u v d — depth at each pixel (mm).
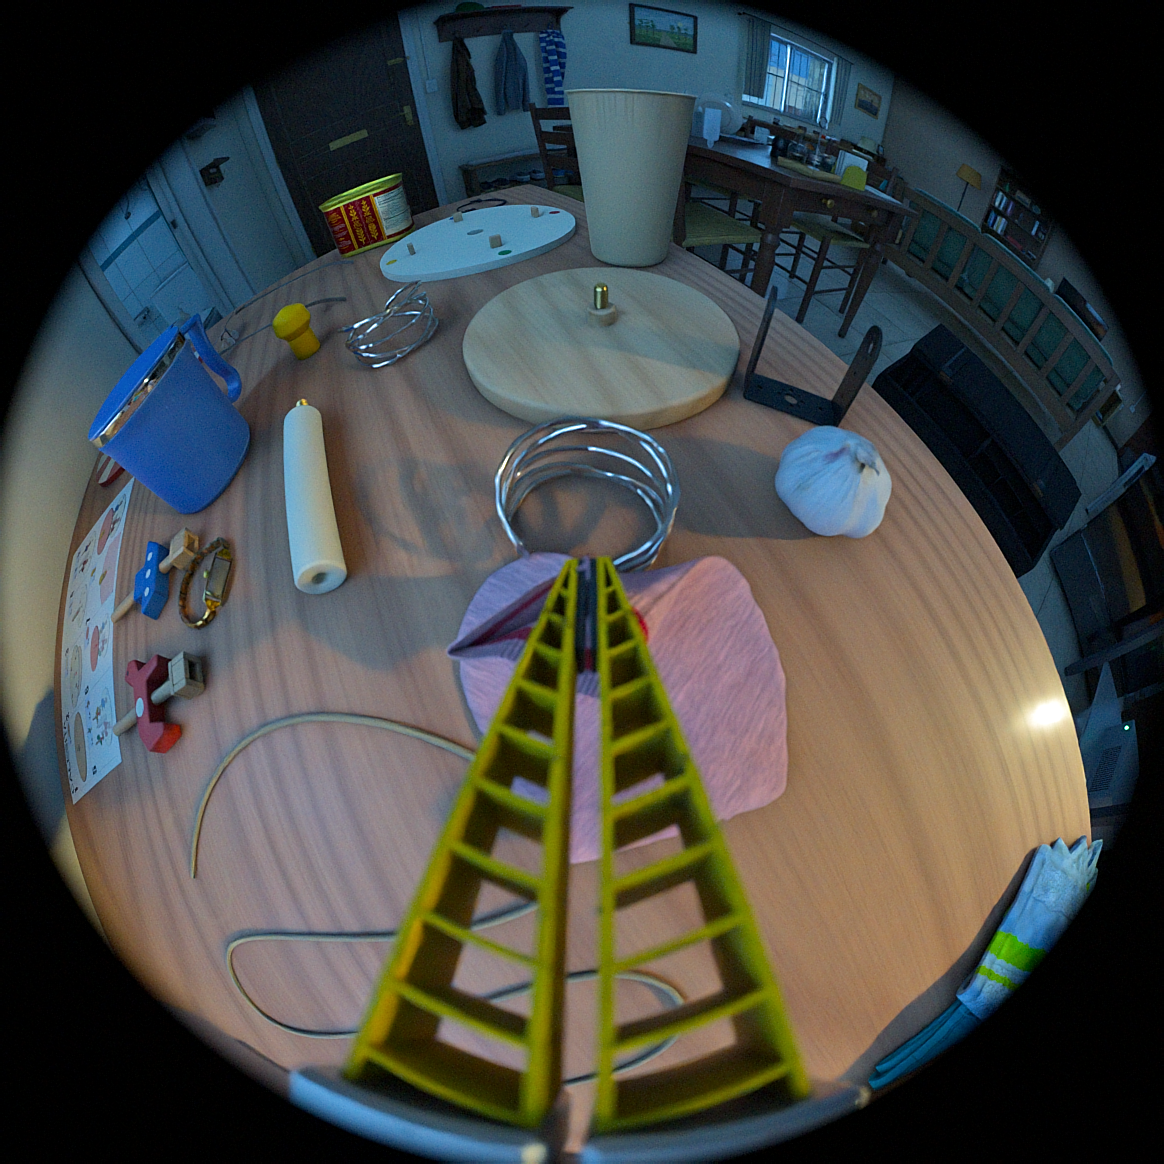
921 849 103
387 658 148
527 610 127
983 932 71
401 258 285
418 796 127
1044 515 796
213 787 124
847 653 140
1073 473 1120
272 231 1306
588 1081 71
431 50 735
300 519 148
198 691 140
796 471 142
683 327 196
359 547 168
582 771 120
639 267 257
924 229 1182
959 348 886
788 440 182
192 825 114
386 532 170
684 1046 80
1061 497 673
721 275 253
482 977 98
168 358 114
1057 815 85
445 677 145
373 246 327
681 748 52
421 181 1711
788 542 160
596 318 193
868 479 126
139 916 76
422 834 122
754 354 172
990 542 156
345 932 102
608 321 195
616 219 214
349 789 128
